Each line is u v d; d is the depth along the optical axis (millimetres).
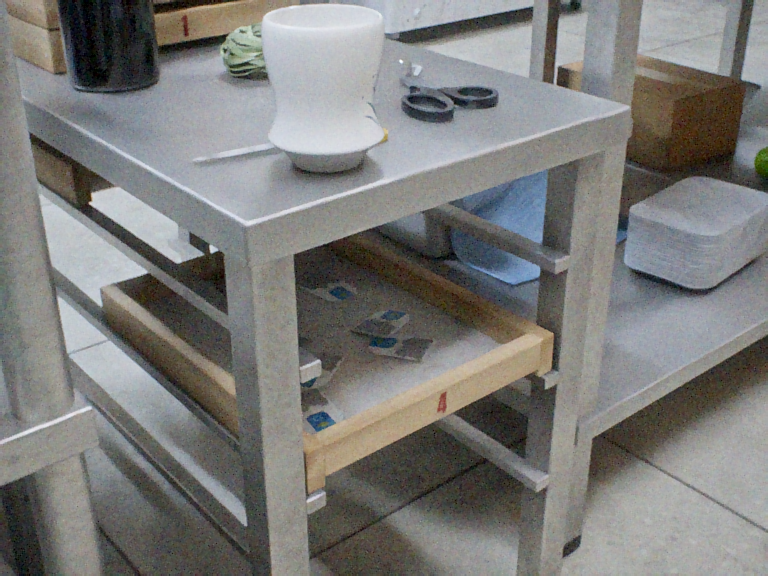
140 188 756
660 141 1802
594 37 933
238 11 1082
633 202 1692
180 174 723
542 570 1105
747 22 2398
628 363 1223
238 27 1089
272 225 657
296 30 664
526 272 1442
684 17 4007
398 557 1214
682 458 1390
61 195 1060
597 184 909
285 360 731
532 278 1426
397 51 1055
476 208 1444
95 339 1693
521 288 1405
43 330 559
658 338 1278
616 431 1449
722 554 1217
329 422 872
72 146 842
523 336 959
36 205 534
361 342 1003
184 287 868
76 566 635
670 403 1514
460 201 1403
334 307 1070
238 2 1079
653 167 1833
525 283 1419
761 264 1473
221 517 982
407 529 1259
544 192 1514
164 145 782
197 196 687
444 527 1263
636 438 1433
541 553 1094
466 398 906
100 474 1362
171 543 1237
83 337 1699
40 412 578
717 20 3955
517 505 1301
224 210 663
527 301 1370
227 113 857
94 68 902
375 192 707
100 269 1938
